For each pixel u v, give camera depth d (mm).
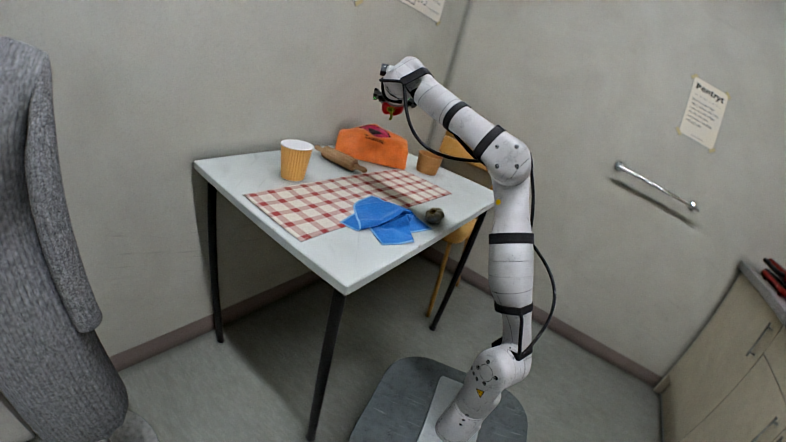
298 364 1131
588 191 1431
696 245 1117
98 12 404
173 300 928
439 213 788
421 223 791
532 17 1368
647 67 1101
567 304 1604
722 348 854
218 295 1002
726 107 887
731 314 898
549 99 1443
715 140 965
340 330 1355
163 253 836
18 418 349
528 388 1257
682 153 1094
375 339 1359
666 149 1143
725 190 975
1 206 210
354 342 1313
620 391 1283
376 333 1394
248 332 1192
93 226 610
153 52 570
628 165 1280
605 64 1226
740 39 722
